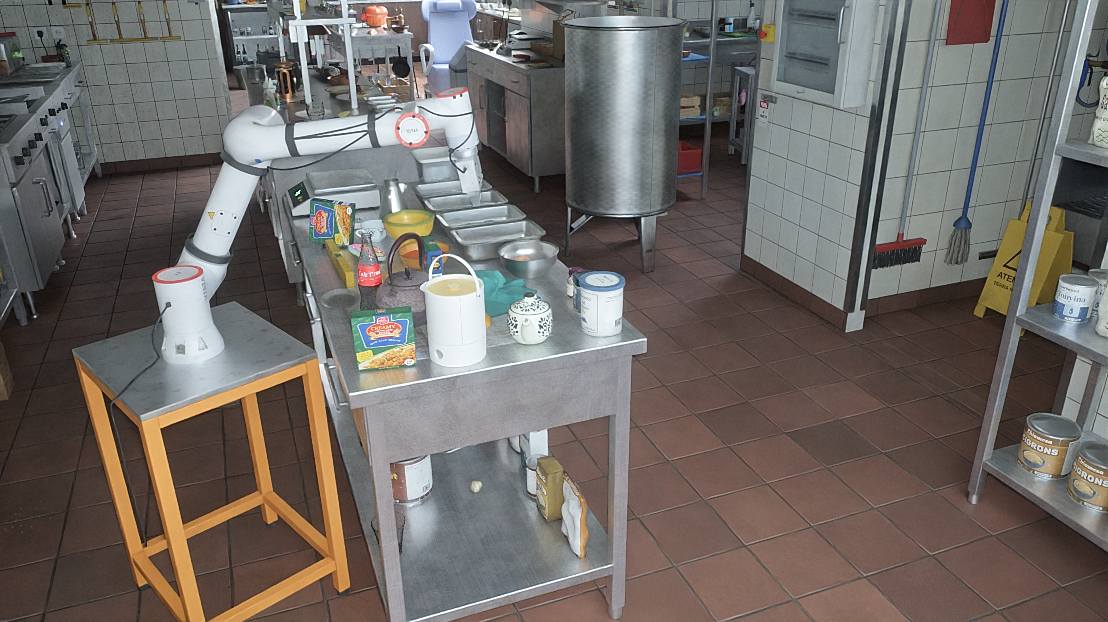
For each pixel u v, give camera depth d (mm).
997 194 4196
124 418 3372
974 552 2591
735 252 5054
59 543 2680
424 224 2506
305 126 1944
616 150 4463
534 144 6096
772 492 2881
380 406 1830
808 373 3656
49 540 2690
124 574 2542
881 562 2555
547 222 5621
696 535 2679
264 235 5437
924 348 3865
